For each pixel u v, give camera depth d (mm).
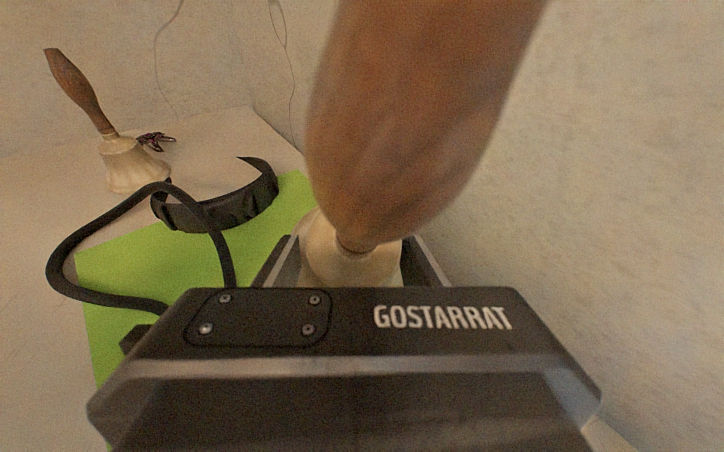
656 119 136
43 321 240
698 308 156
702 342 161
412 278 112
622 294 184
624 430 230
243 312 62
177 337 56
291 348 54
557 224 197
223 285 273
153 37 432
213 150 442
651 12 122
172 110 508
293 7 326
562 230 196
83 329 237
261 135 484
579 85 153
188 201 277
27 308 247
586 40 143
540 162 187
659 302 169
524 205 210
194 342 55
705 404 175
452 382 51
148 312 249
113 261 284
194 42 468
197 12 447
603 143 156
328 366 52
